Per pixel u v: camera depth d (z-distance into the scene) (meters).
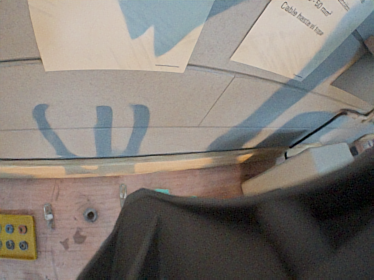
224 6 0.134
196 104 0.264
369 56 0.196
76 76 0.166
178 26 0.144
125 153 0.365
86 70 0.163
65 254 0.290
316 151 0.323
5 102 0.156
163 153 0.407
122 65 0.169
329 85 0.284
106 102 0.215
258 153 0.511
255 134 0.425
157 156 0.398
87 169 0.348
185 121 0.301
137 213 0.075
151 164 0.395
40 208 0.314
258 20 0.149
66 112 0.210
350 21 0.149
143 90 0.213
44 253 0.271
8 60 0.120
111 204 0.384
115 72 0.177
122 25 0.131
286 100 0.306
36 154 0.284
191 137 0.363
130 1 0.114
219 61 0.195
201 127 0.335
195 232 0.051
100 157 0.357
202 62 0.192
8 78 0.132
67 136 0.260
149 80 0.201
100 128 0.265
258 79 0.240
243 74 0.231
